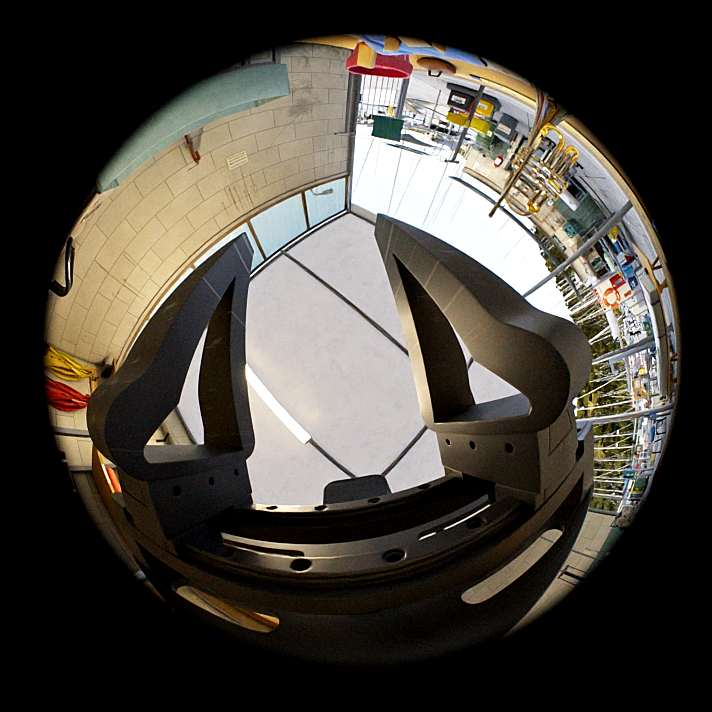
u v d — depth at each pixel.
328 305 2.005
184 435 1.397
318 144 1.076
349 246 2.236
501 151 1.618
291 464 1.557
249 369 1.699
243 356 0.053
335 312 1.987
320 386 1.771
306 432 1.598
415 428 1.733
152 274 0.805
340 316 1.978
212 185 0.746
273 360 1.814
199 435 1.522
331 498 0.093
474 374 1.904
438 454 1.656
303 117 0.639
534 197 0.160
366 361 1.862
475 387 1.866
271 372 1.788
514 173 0.154
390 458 1.647
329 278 2.110
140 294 0.771
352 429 1.694
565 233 1.986
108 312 0.448
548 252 2.681
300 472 1.544
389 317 2.010
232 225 1.274
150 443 0.798
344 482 0.110
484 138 1.437
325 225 2.333
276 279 2.070
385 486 0.101
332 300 2.030
